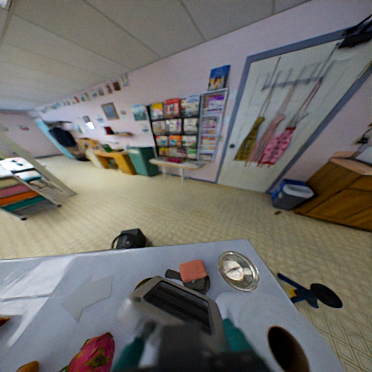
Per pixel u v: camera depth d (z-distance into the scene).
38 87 2.139
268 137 1.387
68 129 3.822
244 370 0.067
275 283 0.344
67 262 0.411
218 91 1.295
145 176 2.812
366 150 1.064
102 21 0.898
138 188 2.217
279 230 1.233
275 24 0.895
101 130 2.968
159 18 0.883
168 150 2.290
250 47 1.022
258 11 0.845
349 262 0.926
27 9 0.802
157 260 0.412
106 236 1.201
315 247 1.049
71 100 2.690
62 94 2.545
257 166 1.623
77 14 0.842
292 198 1.365
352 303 0.709
